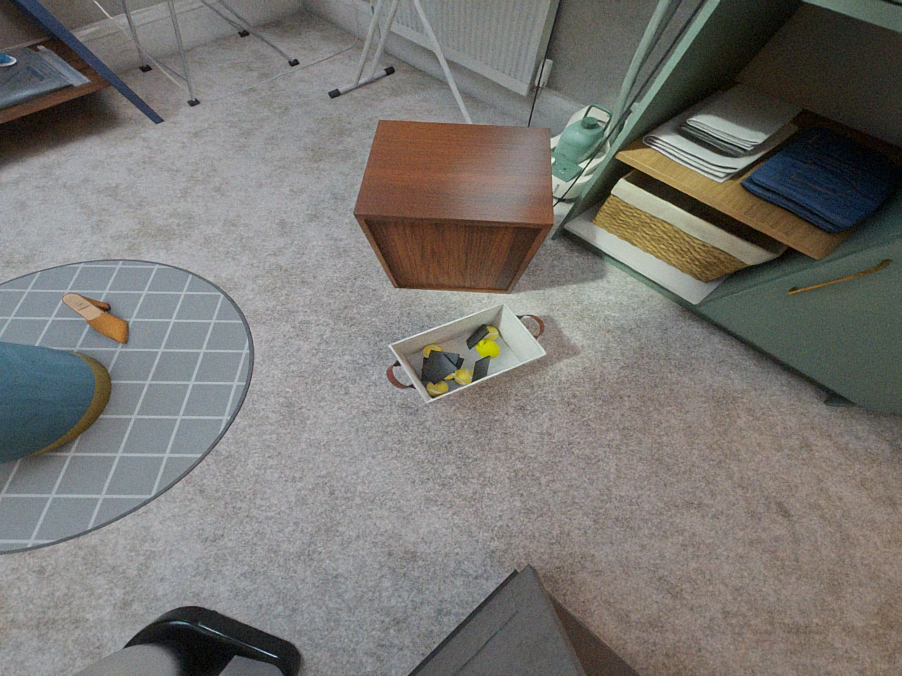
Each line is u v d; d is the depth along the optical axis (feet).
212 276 3.248
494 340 2.998
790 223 1.969
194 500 2.464
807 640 2.188
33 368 2.282
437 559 2.338
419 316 3.106
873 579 2.329
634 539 2.405
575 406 2.787
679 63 1.613
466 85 4.353
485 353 2.706
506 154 2.071
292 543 2.364
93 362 2.798
